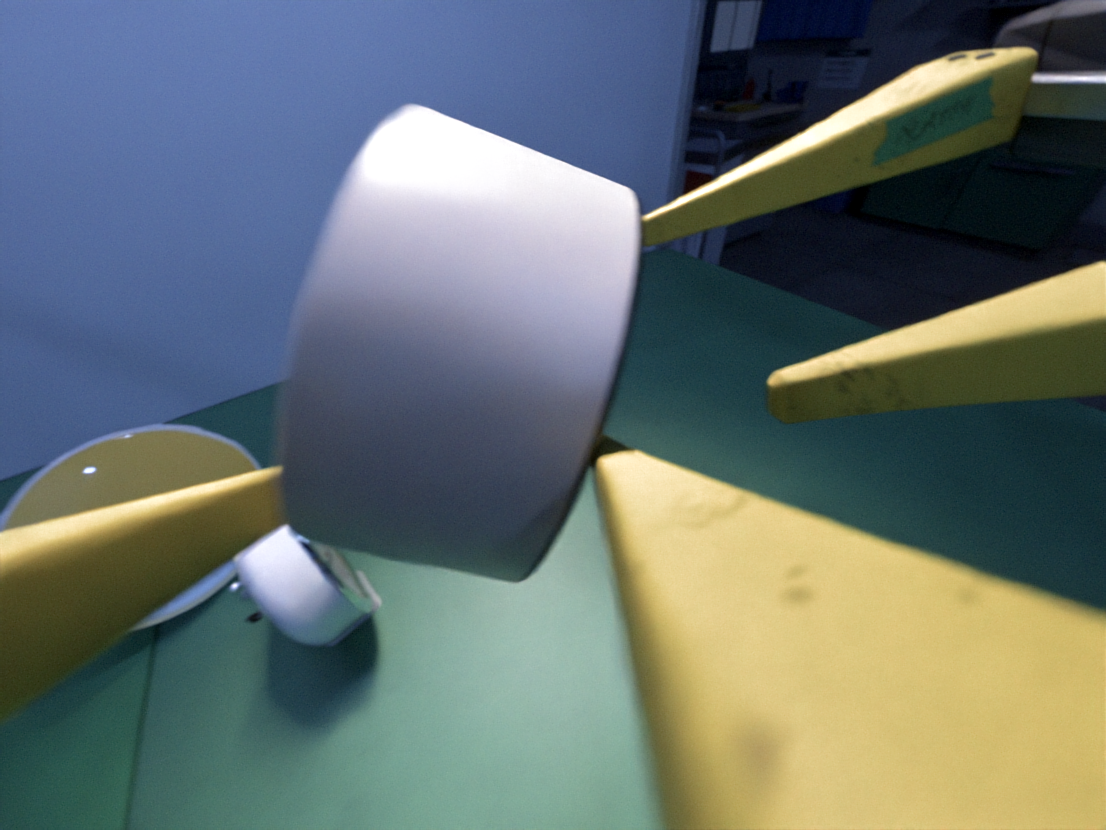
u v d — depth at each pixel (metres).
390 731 0.325
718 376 0.639
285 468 0.067
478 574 0.092
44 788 0.307
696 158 2.210
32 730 0.334
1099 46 0.113
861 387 0.065
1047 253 2.773
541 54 0.652
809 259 2.894
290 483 0.069
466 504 0.071
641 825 0.279
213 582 0.406
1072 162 0.127
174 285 0.546
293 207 0.575
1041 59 0.126
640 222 0.079
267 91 0.501
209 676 0.361
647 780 0.296
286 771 0.310
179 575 0.062
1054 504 0.444
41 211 0.451
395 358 0.062
